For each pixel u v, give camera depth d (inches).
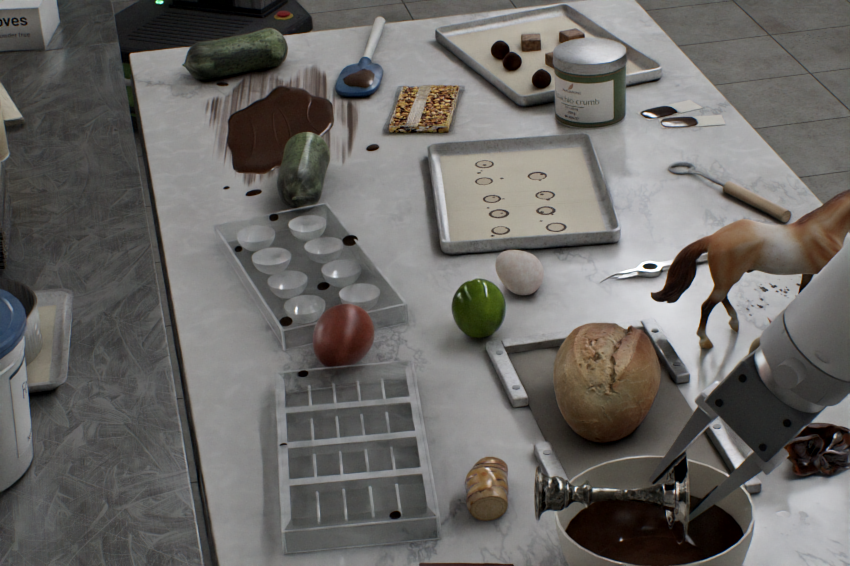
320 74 103.37
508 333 76.92
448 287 80.72
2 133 94.93
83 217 88.83
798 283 79.39
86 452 70.62
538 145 92.83
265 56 103.41
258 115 98.59
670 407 71.11
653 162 90.95
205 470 69.11
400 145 94.33
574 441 69.38
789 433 54.36
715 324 76.68
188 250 85.17
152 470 69.29
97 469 69.55
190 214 88.50
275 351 76.61
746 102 188.81
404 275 81.91
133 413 72.92
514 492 66.81
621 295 79.28
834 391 53.44
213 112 99.44
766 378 54.18
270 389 73.98
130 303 80.95
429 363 75.11
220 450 70.25
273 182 91.20
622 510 63.71
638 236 84.05
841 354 52.47
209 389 74.22
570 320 77.61
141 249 85.51
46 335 78.49
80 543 65.44
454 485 67.40
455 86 99.95
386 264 82.92
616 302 78.76
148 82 103.75
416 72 102.97
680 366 73.03
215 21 188.30
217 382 74.67
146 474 69.08
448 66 103.51
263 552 64.41
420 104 97.87
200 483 70.68
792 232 73.04
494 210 86.77
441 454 69.23
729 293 78.94
